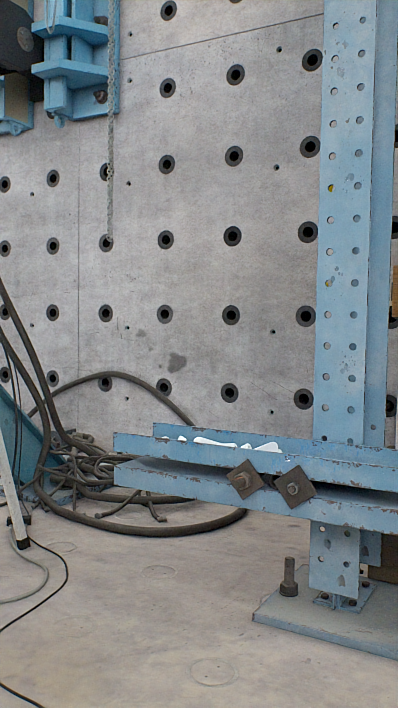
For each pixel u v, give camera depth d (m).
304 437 3.800
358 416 1.975
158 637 1.929
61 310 4.693
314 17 3.660
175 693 1.644
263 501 1.869
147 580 2.343
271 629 1.989
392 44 2.164
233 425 4.031
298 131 3.736
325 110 1.985
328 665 1.788
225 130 3.970
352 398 1.982
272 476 1.880
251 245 3.916
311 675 1.736
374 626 1.958
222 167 3.991
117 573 2.403
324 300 2.013
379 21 2.182
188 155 4.108
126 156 4.348
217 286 4.045
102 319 4.511
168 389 4.262
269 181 3.840
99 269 4.503
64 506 3.232
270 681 1.705
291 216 3.780
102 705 1.588
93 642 1.893
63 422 4.730
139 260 4.332
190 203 4.116
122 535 2.819
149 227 4.280
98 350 4.539
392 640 1.874
